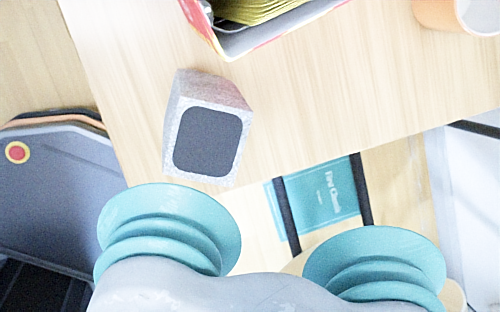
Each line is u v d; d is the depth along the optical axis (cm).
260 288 8.7
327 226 148.2
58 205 106.9
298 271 130.4
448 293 107.5
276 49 55.2
